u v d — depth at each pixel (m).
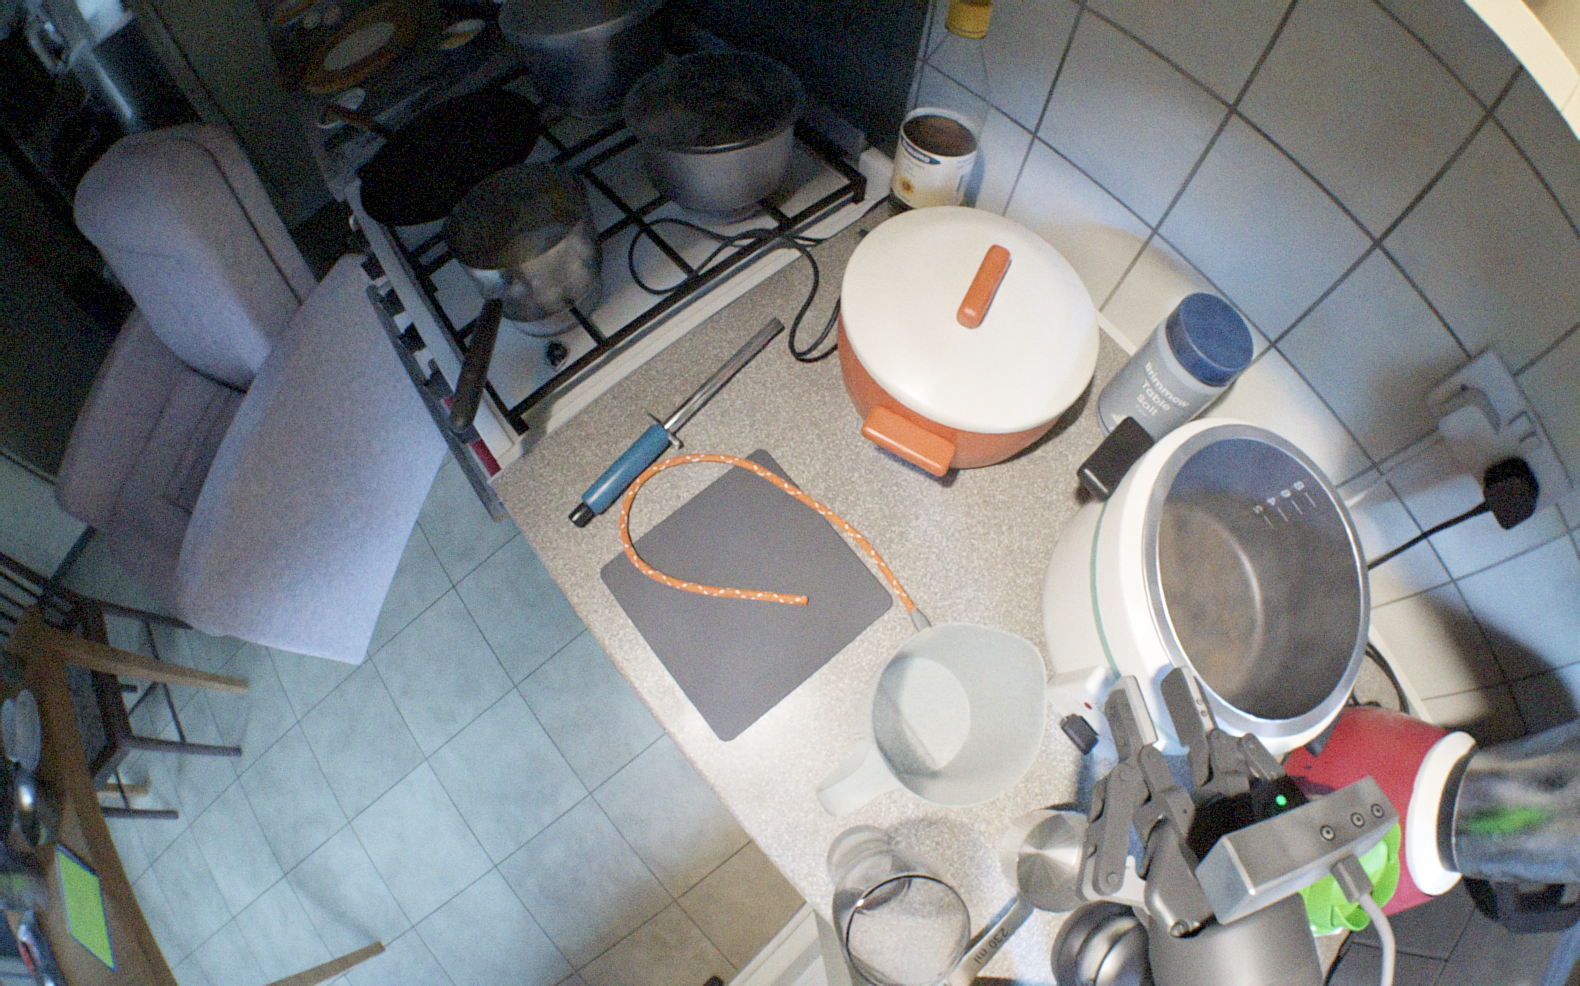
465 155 0.695
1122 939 0.344
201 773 1.218
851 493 0.556
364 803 1.236
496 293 0.509
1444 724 0.435
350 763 1.269
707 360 0.603
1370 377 0.382
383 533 1.365
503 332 0.646
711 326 0.616
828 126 0.674
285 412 0.974
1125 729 0.261
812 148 0.707
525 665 1.372
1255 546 0.462
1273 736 0.314
